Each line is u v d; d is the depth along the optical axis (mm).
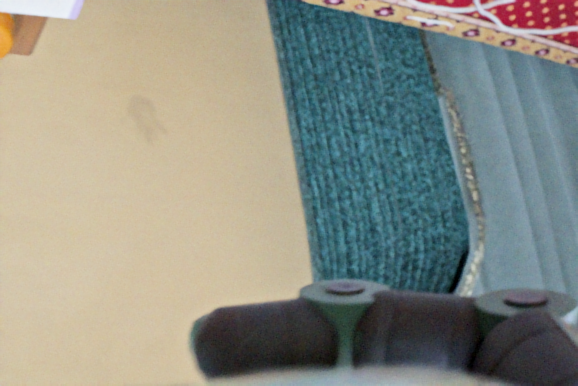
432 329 90
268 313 97
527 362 70
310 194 1087
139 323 1053
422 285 1092
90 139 1154
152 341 1048
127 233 1108
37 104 1148
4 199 1063
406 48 1299
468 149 1348
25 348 981
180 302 1089
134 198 1137
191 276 1113
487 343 82
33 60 1179
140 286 1078
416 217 1144
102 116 1179
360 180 1135
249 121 1274
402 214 1145
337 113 1176
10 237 1042
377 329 94
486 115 1361
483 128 1352
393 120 1219
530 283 1213
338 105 1199
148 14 1299
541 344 72
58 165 1116
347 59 1249
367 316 95
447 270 1115
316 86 1200
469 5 1224
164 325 1065
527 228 1254
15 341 981
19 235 1048
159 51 1273
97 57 1224
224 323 96
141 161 1168
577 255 1325
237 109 1277
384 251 1085
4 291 1006
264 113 1293
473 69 1406
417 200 1151
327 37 1246
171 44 1288
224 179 1207
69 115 1159
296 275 1176
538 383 64
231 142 1243
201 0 1357
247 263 1155
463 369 87
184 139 1213
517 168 1348
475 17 1256
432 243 1150
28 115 1135
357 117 1183
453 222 1177
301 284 1172
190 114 1238
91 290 1050
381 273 1067
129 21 1278
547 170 1398
